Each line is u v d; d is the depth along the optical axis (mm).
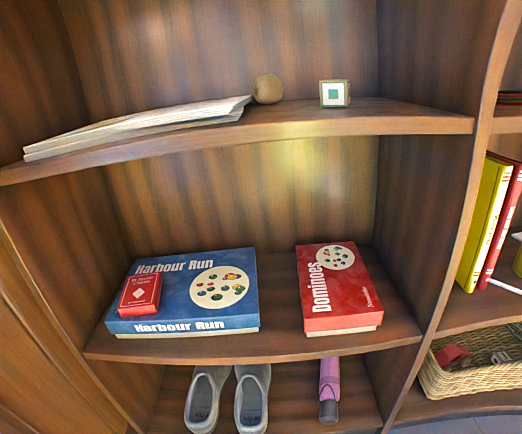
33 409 353
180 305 447
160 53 449
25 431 329
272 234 620
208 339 437
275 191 574
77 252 449
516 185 344
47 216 378
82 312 439
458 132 246
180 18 421
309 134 253
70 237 433
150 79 470
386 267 544
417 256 406
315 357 399
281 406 621
